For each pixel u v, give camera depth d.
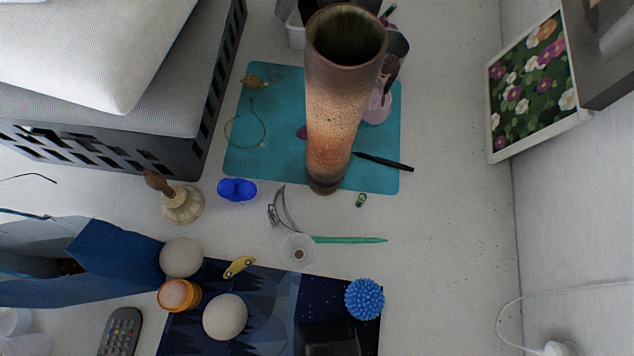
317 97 0.341
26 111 0.401
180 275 0.523
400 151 0.691
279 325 0.548
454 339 0.561
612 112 0.470
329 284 0.579
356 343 0.388
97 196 0.610
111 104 0.320
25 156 0.601
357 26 0.330
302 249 0.574
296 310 0.559
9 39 0.310
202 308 0.550
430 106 0.740
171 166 0.557
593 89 0.465
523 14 0.758
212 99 0.639
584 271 0.472
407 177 0.670
